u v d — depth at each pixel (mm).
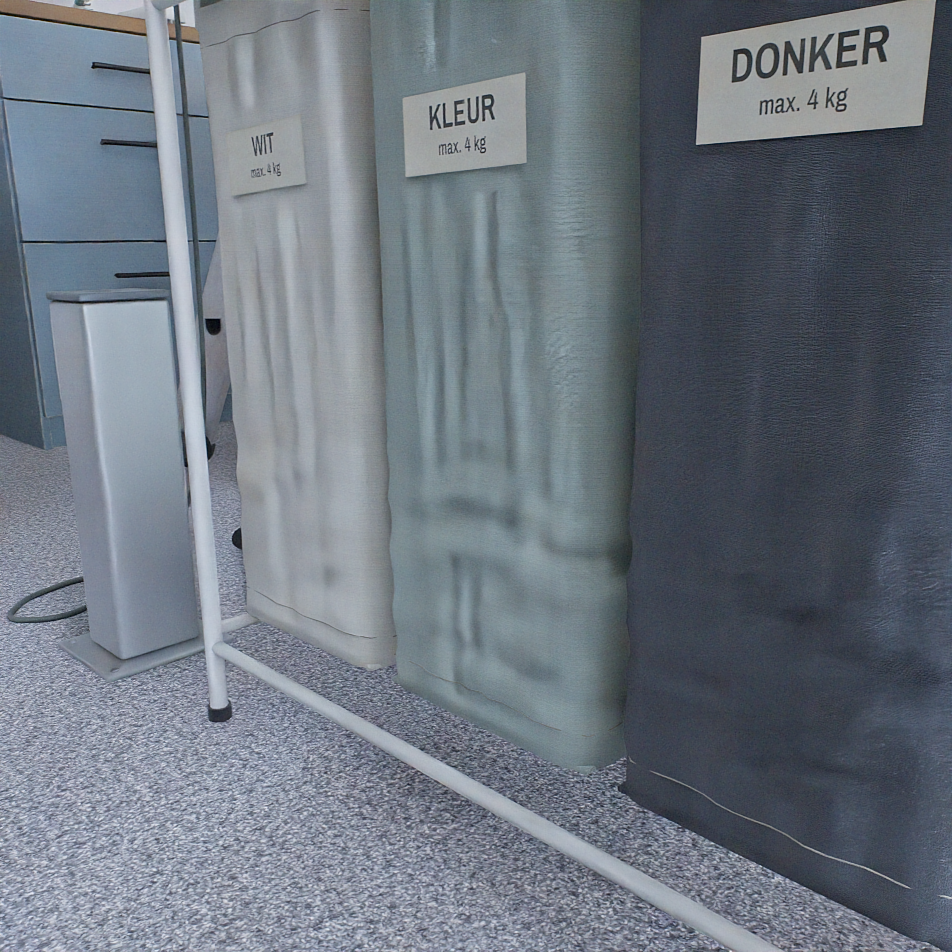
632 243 510
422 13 540
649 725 514
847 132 383
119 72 2017
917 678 404
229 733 834
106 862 662
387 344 623
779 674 450
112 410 919
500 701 602
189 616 1014
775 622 448
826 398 412
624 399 528
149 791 747
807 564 432
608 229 497
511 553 567
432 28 538
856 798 434
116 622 960
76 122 1972
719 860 651
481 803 598
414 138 563
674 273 452
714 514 462
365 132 626
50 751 810
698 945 573
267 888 631
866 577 408
